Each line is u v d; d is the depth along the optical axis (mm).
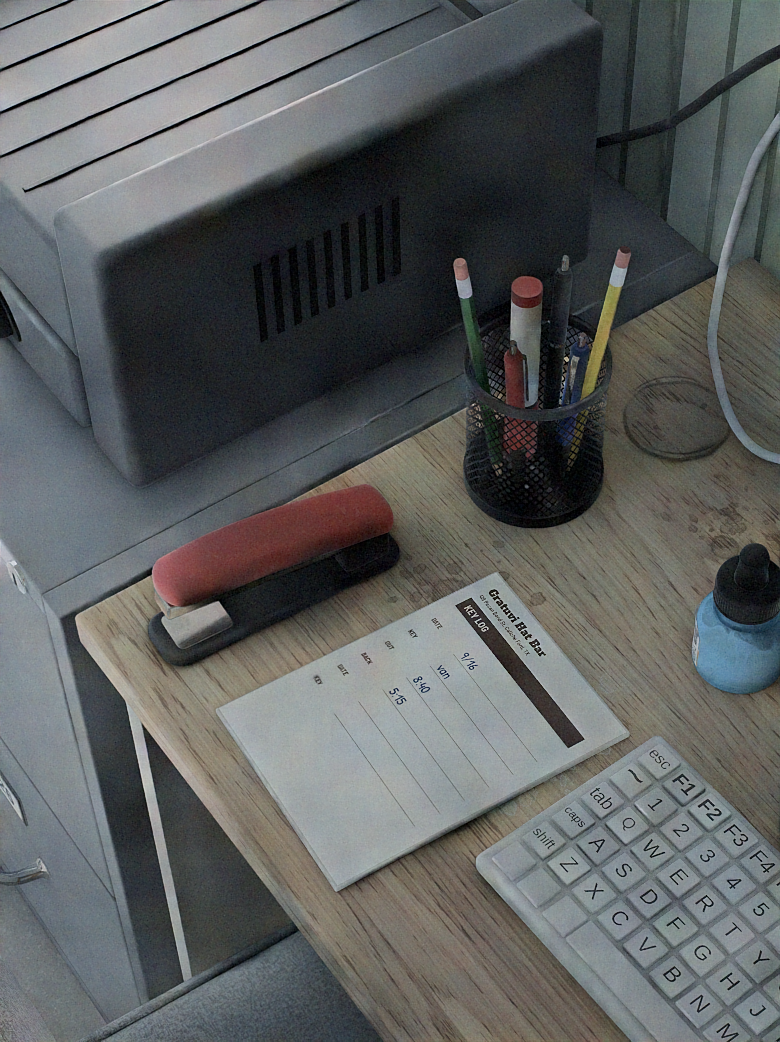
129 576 1228
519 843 1052
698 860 1043
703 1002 993
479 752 1102
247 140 1178
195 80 1262
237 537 1130
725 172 1330
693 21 1286
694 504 1214
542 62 1227
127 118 1240
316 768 1098
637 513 1211
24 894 1881
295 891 1055
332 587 1171
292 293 1226
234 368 1239
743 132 1294
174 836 1353
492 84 1214
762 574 1076
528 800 1087
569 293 1153
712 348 1232
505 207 1293
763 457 1232
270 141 1177
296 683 1133
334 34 1288
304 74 1263
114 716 1305
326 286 1241
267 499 1264
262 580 1146
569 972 1020
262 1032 1284
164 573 1116
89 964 1740
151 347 1184
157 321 1174
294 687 1132
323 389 1302
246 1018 1290
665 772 1077
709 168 1344
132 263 1133
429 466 1238
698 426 1254
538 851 1048
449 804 1081
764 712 1119
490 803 1081
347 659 1143
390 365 1334
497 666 1137
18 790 1630
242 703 1126
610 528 1204
